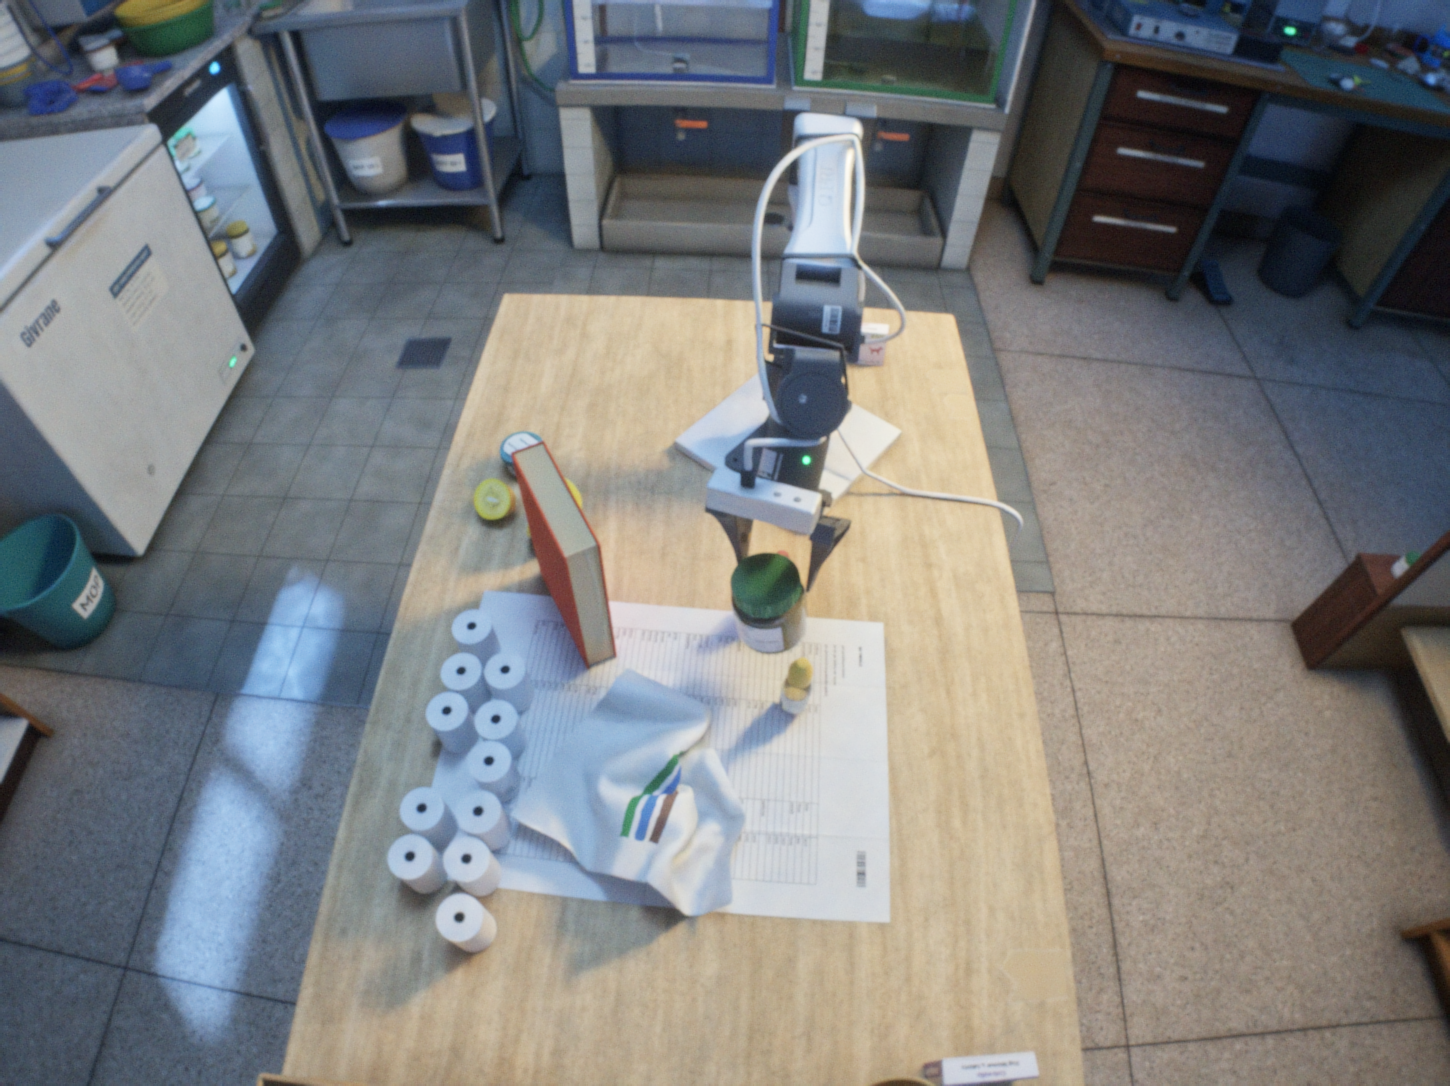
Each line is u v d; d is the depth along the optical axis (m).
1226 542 2.076
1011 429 2.310
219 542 2.031
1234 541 2.079
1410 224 2.385
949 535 0.991
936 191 2.838
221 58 2.110
